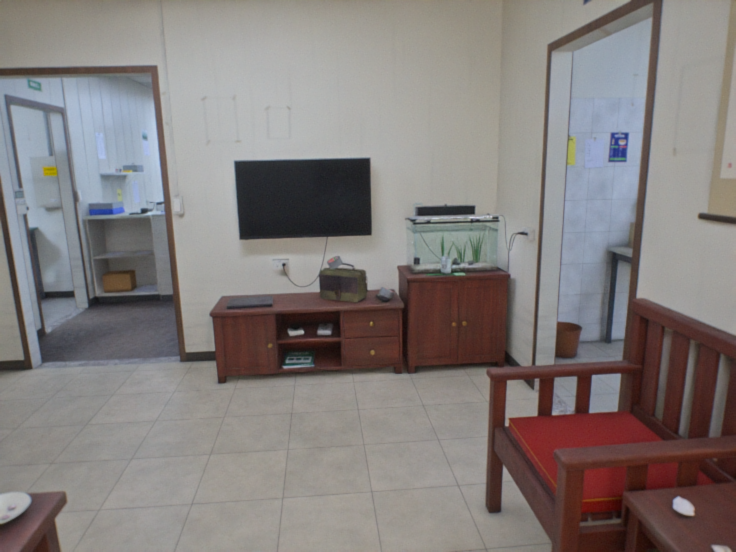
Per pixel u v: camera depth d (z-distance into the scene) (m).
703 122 1.731
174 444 2.715
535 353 3.206
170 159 3.566
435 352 3.543
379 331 3.489
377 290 3.820
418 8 3.492
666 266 1.954
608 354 3.835
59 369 3.782
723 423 1.601
